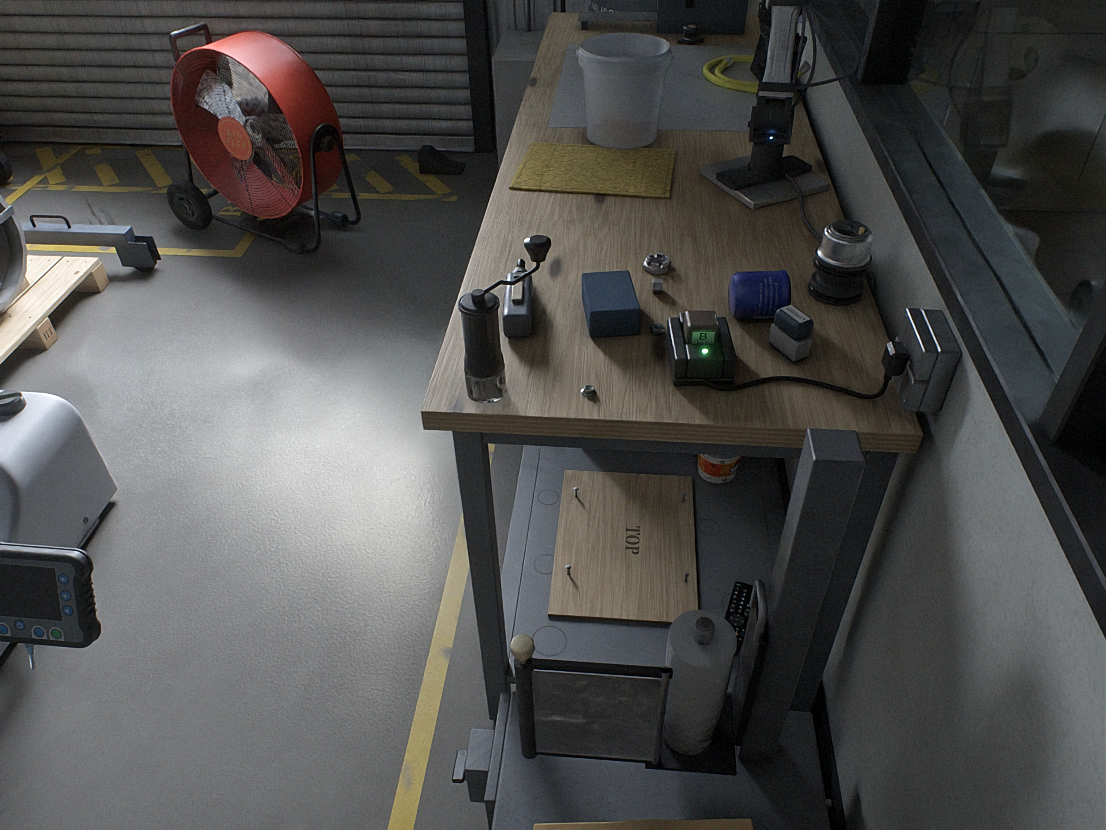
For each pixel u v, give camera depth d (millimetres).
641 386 1229
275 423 2552
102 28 3853
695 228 1591
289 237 3441
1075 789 770
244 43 3001
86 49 3936
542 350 1300
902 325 1163
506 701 1515
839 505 1004
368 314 3000
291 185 3318
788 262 1491
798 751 1425
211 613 2022
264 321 2975
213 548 2177
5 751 1761
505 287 1367
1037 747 841
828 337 1316
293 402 2628
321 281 3176
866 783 1384
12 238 2823
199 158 3371
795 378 1228
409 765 1725
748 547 1923
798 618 1152
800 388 1220
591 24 2597
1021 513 897
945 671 1080
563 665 1174
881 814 1303
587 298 1322
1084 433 838
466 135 4046
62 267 3066
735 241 1551
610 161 1817
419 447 2461
